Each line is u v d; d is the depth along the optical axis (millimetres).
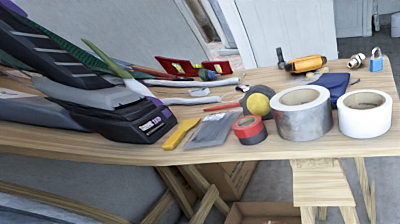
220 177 1348
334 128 482
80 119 493
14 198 373
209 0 3831
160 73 810
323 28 2267
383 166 1610
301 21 2231
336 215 1357
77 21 1175
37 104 521
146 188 1233
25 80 677
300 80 687
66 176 1029
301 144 453
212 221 1415
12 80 667
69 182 1031
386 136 445
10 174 971
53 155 499
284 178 1621
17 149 499
